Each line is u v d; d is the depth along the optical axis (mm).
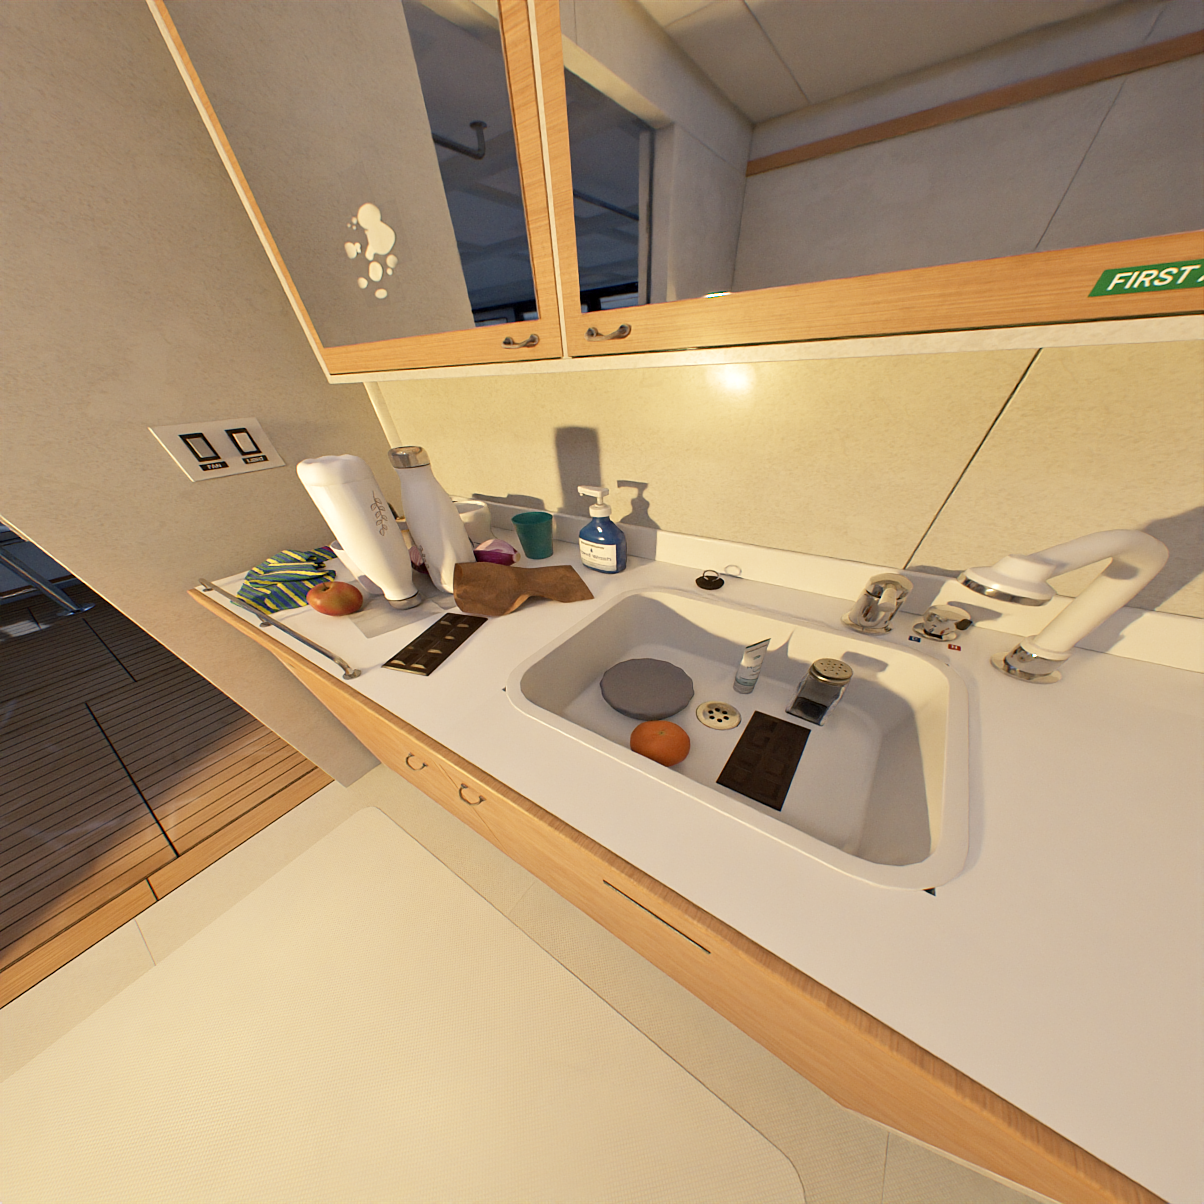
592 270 344
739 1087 642
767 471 499
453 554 550
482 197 354
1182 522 344
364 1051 695
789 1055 542
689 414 505
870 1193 556
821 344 298
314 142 404
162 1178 593
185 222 540
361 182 404
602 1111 627
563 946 810
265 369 661
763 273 288
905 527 458
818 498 487
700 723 493
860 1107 500
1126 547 271
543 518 699
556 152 309
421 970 787
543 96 292
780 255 277
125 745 1327
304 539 807
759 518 544
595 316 370
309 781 1173
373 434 831
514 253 370
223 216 563
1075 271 221
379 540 478
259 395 668
